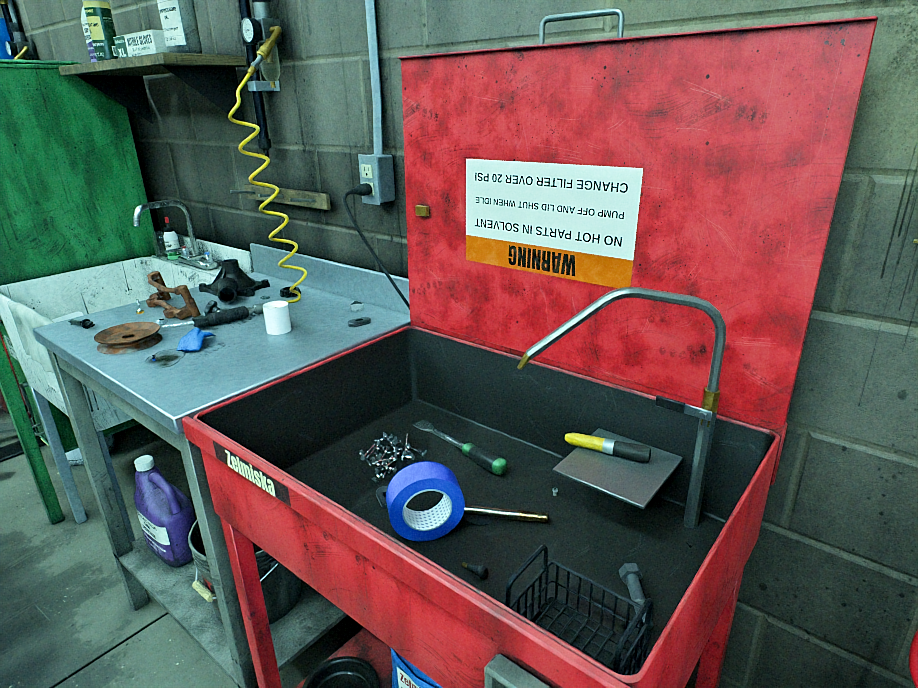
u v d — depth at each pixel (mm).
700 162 862
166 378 1125
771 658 1128
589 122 953
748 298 873
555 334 854
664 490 1058
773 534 1046
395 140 1326
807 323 833
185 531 1590
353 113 1384
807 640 1068
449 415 1356
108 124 1943
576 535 976
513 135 1050
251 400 1067
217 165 1837
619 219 967
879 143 777
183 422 975
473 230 1168
